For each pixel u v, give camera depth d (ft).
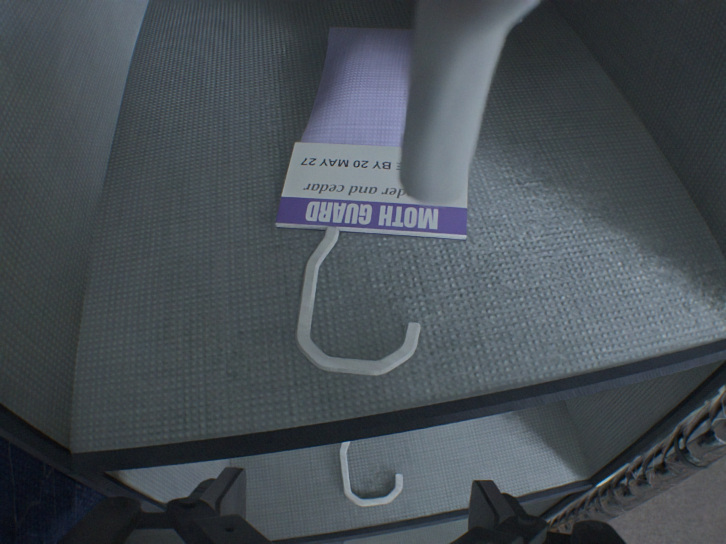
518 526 0.468
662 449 0.815
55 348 0.496
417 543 1.590
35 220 0.488
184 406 0.506
